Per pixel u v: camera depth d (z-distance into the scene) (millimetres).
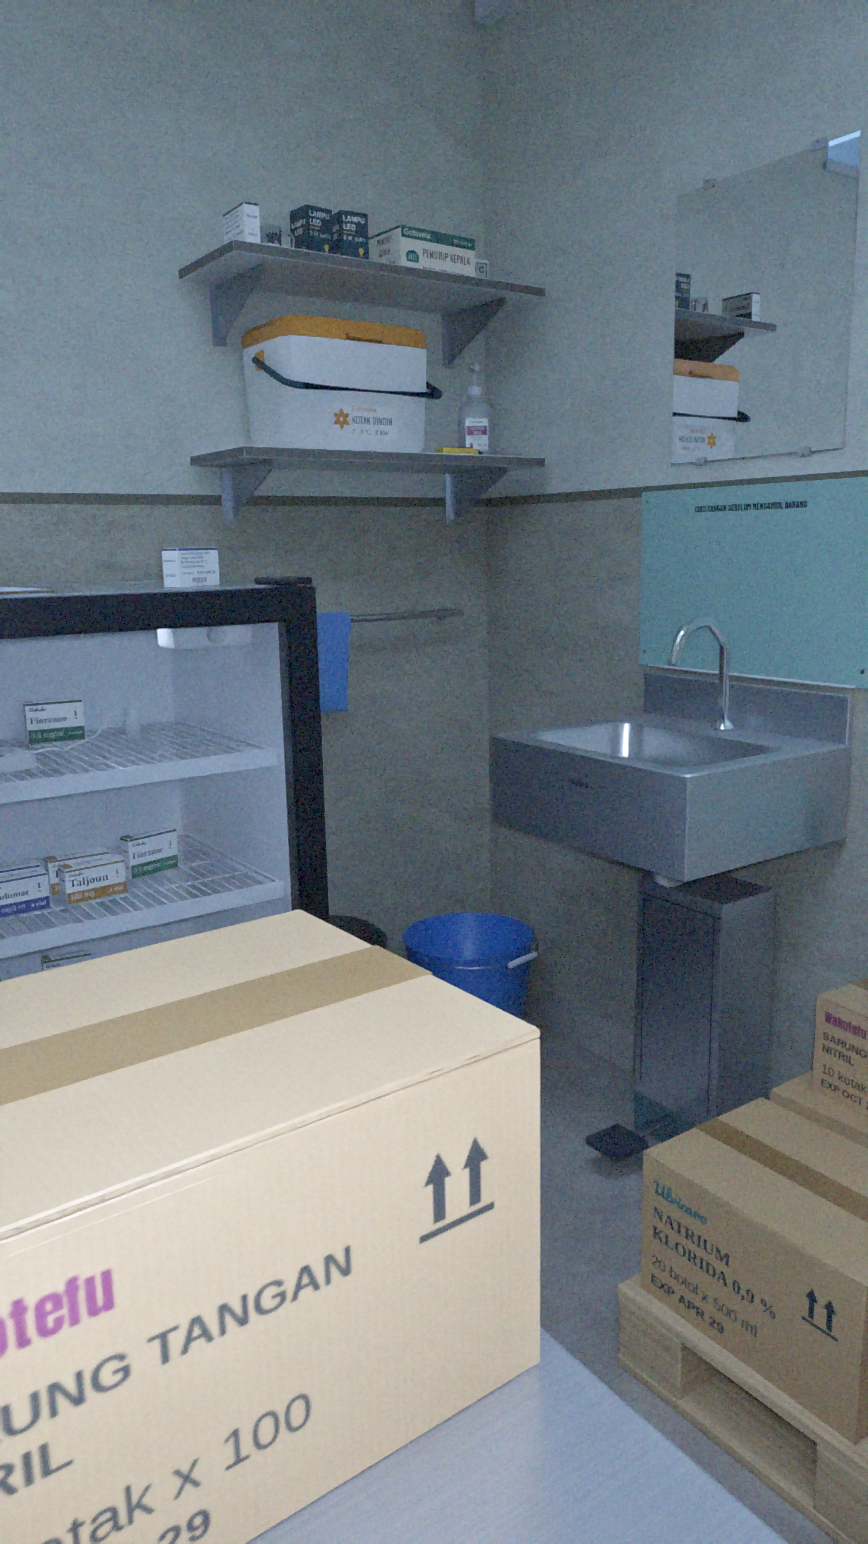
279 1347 395
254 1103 396
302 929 576
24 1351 335
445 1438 445
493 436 2646
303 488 2410
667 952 2149
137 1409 363
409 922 2764
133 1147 368
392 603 2589
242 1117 386
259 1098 400
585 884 2582
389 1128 411
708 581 2151
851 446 1865
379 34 2349
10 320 2015
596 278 2300
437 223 2502
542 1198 2050
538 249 2432
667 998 2166
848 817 1966
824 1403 1344
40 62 1978
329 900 2615
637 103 2149
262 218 2262
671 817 1735
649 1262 1577
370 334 2158
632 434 2274
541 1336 501
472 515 2683
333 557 2479
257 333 2162
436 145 2470
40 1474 345
